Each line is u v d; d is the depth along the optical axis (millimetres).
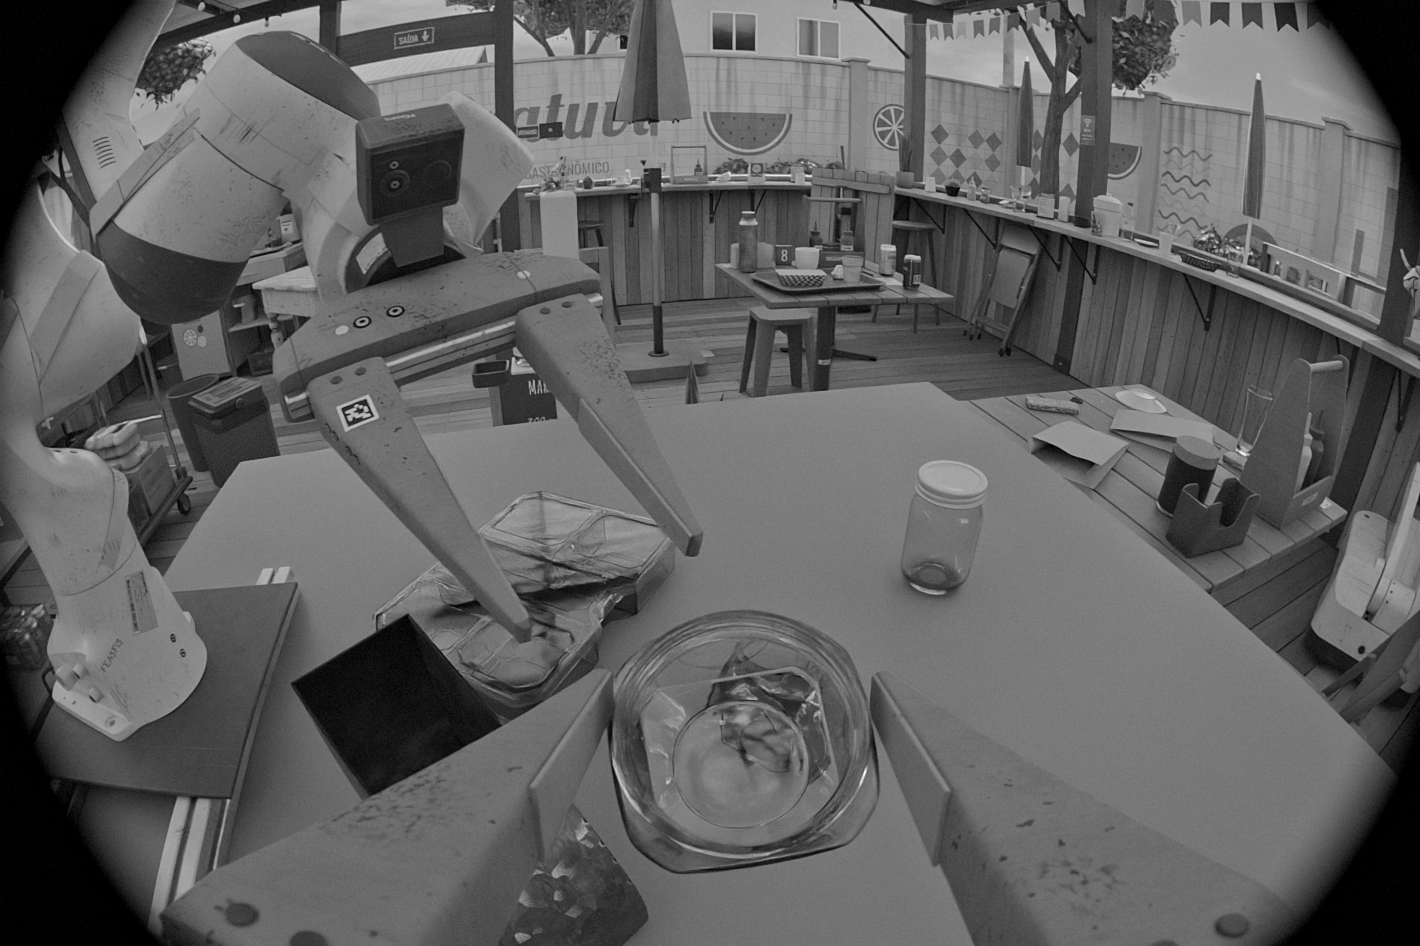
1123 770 442
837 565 731
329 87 254
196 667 451
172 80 5169
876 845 413
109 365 358
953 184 4337
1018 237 3865
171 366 3581
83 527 335
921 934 341
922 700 140
